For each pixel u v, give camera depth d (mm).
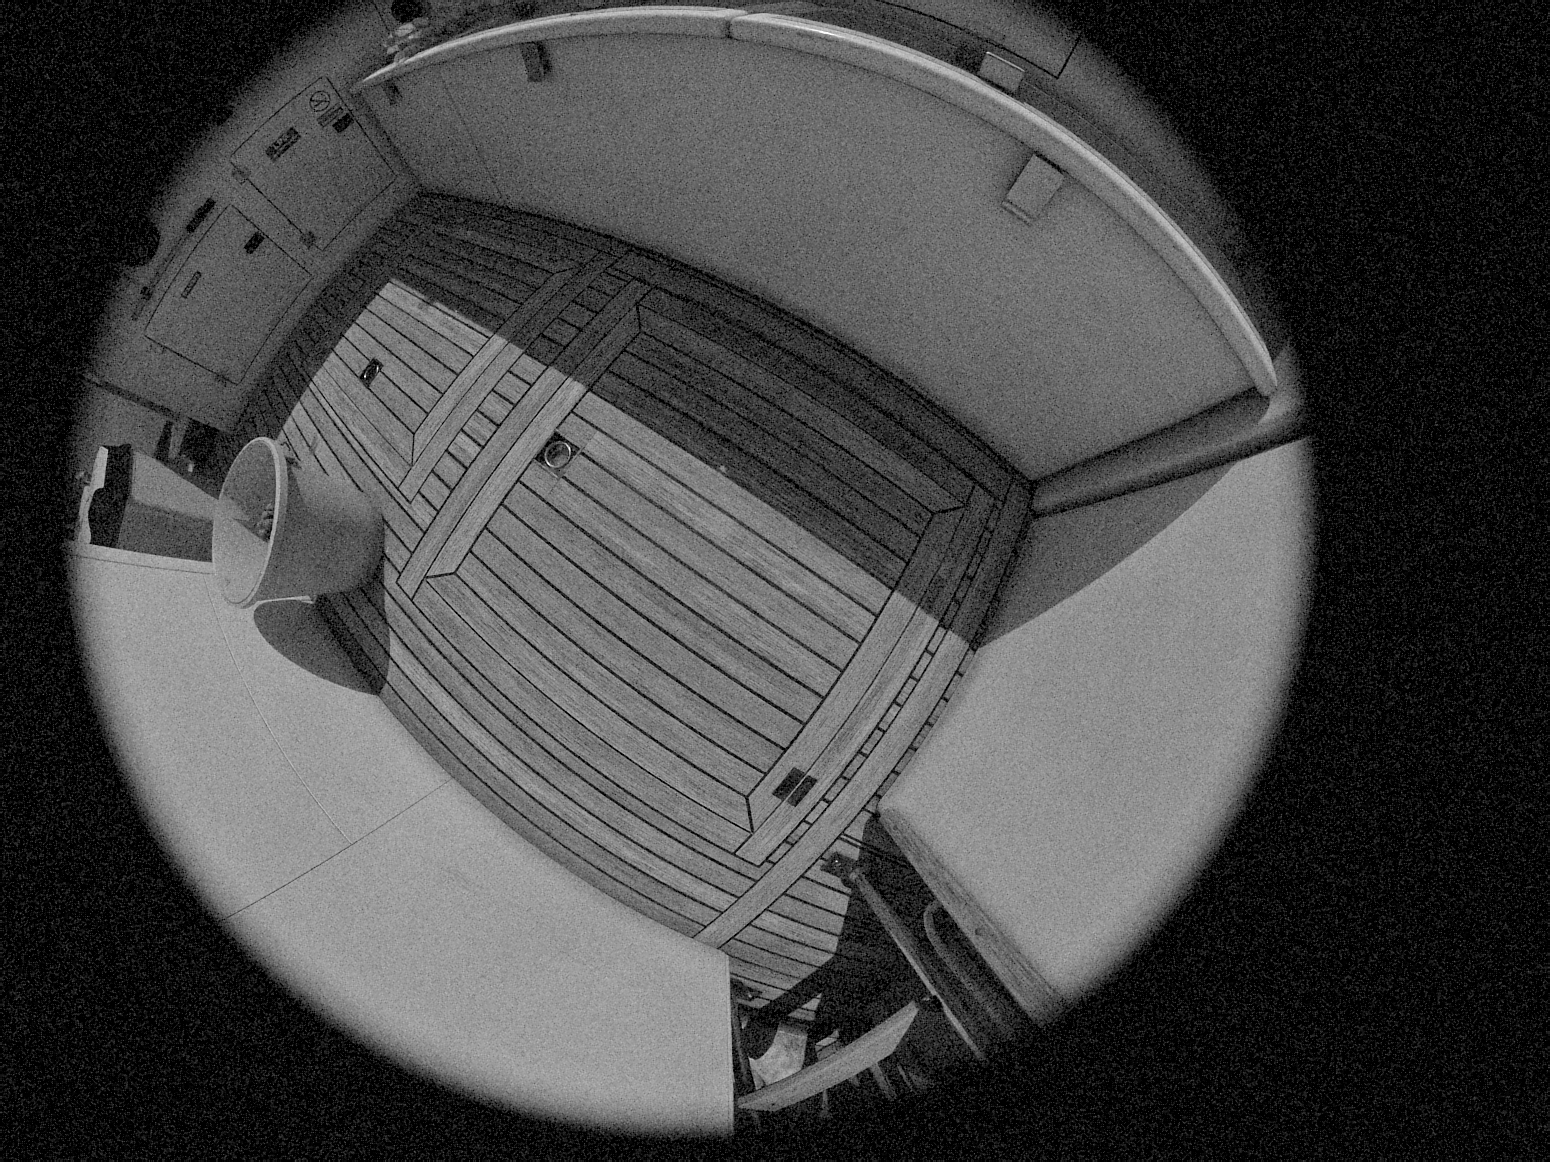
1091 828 158
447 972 185
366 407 660
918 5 162
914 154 256
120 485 251
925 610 524
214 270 410
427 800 422
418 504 604
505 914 317
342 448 645
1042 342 340
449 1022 124
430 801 424
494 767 509
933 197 289
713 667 531
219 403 627
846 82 218
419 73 347
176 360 423
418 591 573
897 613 527
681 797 491
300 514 389
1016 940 132
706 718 515
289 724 329
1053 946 98
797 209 420
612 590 558
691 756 504
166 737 135
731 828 476
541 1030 166
